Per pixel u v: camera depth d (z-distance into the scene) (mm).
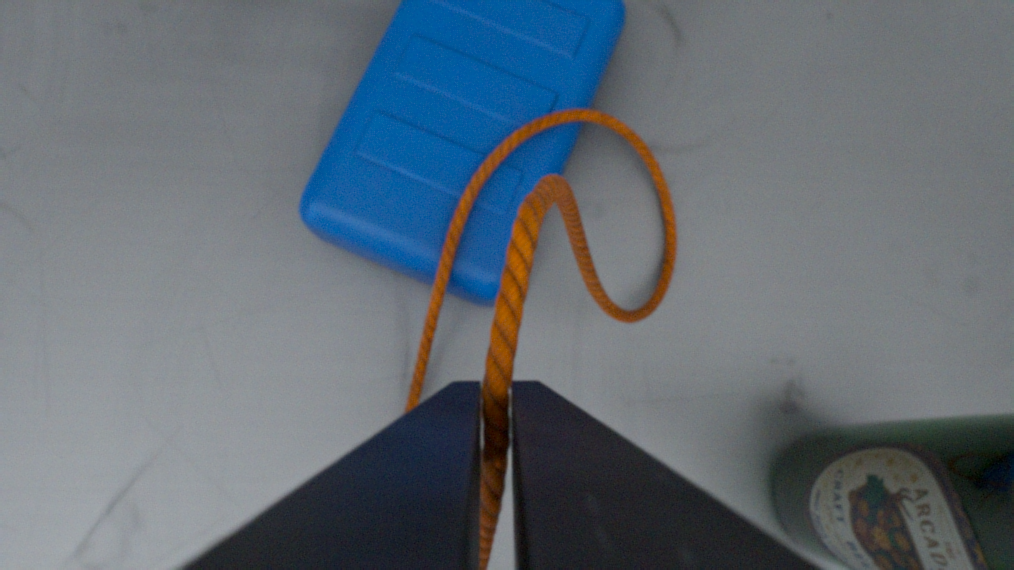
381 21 325
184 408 280
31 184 295
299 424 282
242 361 286
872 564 224
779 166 324
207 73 312
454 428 90
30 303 284
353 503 64
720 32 338
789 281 312
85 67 308
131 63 310
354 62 319
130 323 286
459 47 287
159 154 302
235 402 282
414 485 69
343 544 55
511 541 279
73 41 310
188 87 310
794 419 299
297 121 311
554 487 68
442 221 270
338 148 274
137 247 293
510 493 283
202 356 285
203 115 308
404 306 296
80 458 273
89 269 289
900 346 310
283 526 59
